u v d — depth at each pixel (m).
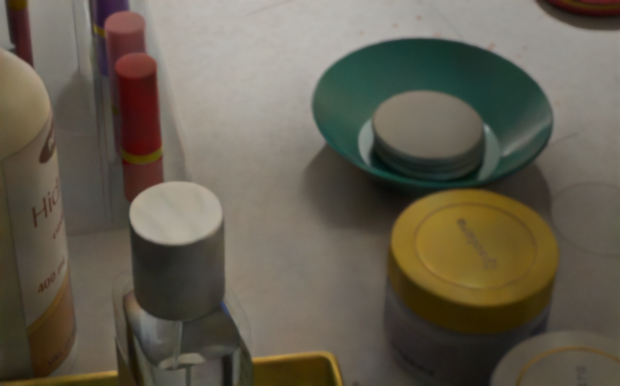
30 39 0.655
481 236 0.567
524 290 0.543
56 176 0.540
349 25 0.770
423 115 0.679
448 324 0.551
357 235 0.649
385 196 0.667
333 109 0.686
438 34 0.758
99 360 0.606
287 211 0.664
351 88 0.699
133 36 0.645
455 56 0.703
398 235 0.571
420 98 0.689
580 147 0.682
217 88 0.737
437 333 0.558
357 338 0.603
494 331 0.549
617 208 0.648
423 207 0.582
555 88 0.717
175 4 0.796
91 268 0.647
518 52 0.742
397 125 0.675
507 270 0.552
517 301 0.540
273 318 0.616
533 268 0.551
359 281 0.628
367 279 0.628
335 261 0.638
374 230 0.651
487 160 0.672
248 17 0.782
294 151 0.695
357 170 0.682
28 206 0.526
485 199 0.583
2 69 0.510
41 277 0.552
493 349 0.555
